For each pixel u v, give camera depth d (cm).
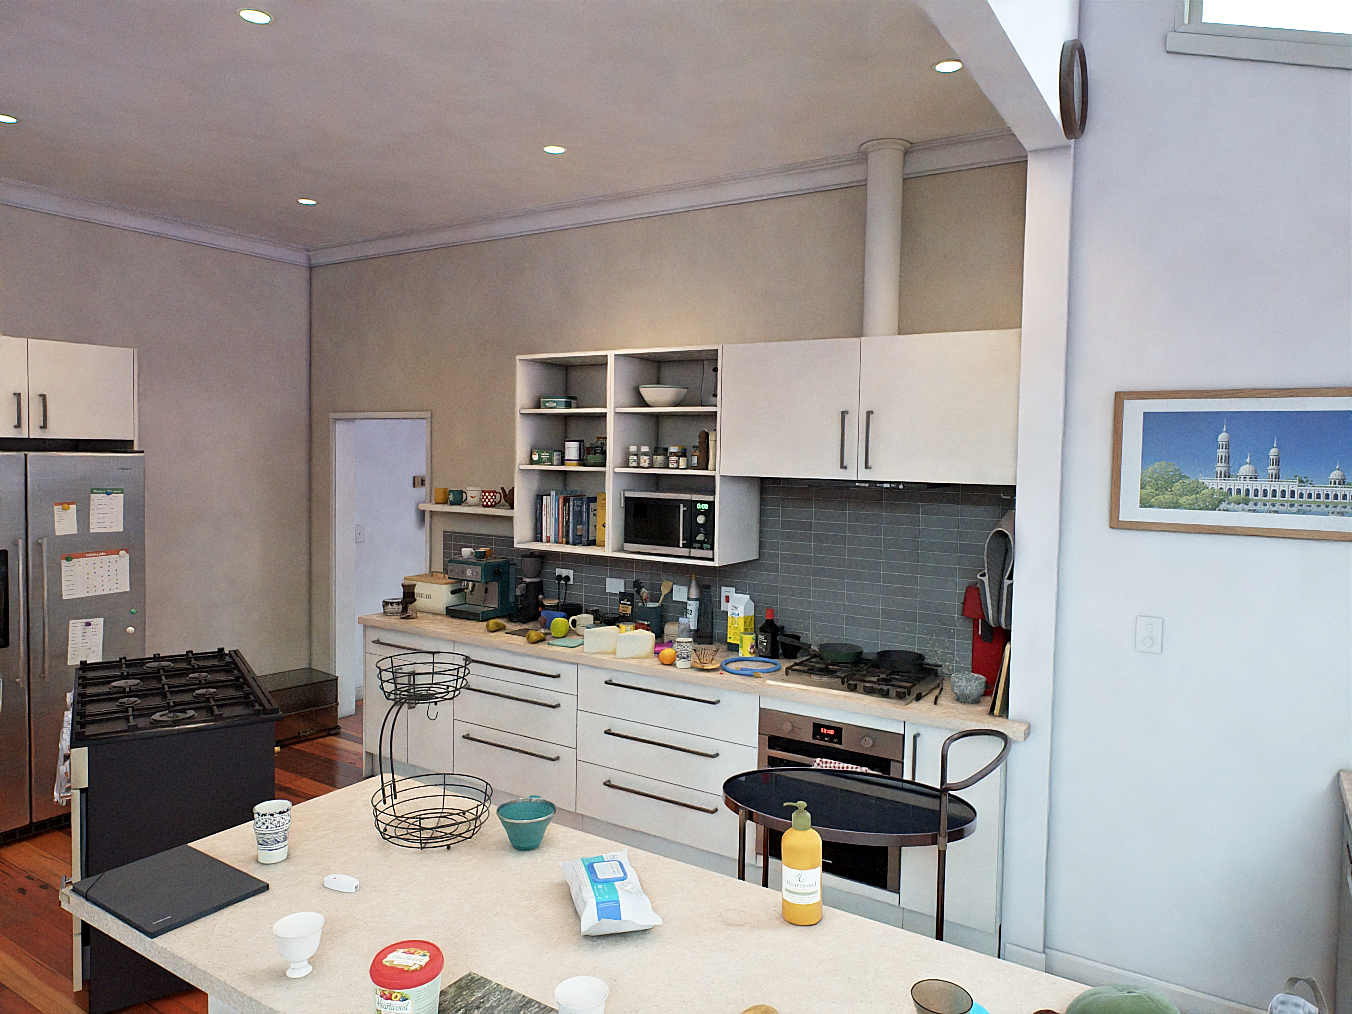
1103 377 308.0
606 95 329.6
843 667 383.3
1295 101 277.2
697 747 383.5
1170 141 295.4
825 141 374.0
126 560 445.0
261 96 336.4
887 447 355.5
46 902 359.4
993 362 333.0
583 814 417.8
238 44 292.9
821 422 370.1
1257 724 287.1
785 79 312.6
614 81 316.9
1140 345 301.7
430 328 547.2
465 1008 150.6
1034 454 315.9
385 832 219.0
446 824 221.9
